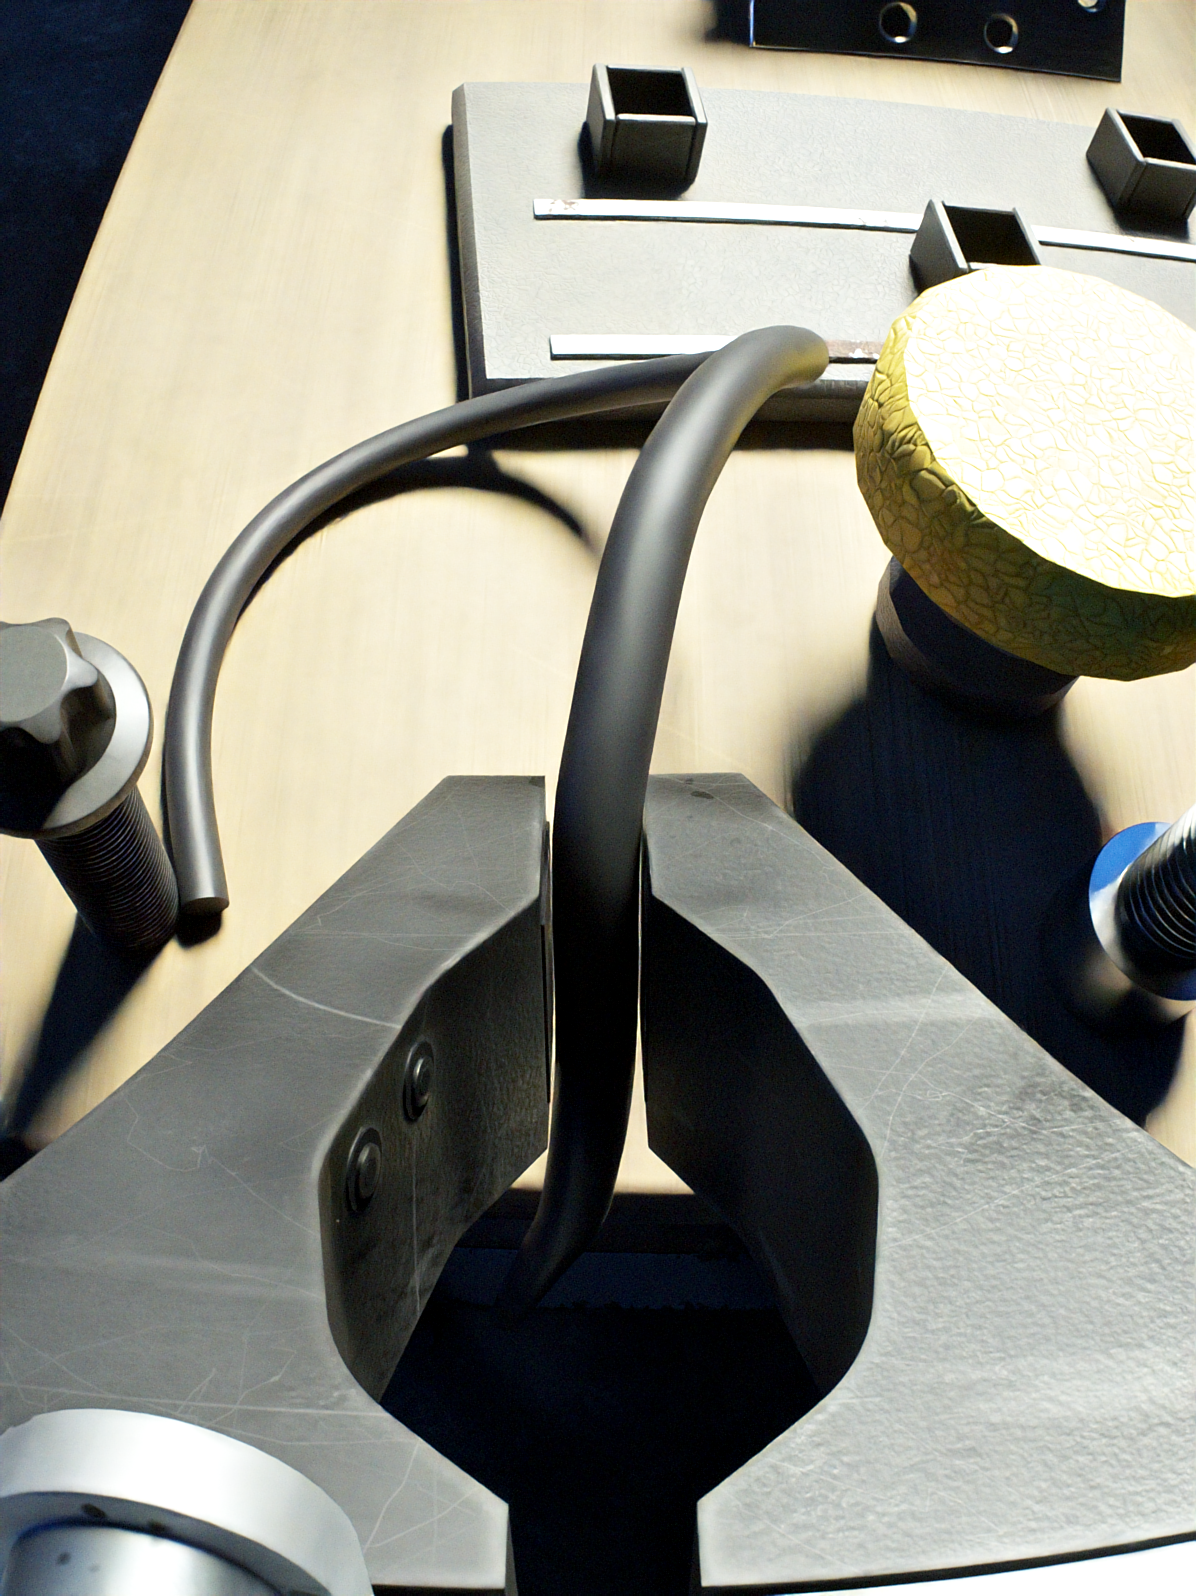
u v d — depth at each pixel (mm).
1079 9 331
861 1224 79
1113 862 204
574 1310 837
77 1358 61
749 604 242
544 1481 937
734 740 229
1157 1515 52
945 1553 52
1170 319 203
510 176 271
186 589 231
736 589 243
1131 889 197
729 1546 53
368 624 231
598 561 243
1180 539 181
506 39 315
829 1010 89
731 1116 101
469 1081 100
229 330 259
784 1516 54
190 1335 63
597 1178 132
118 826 167
